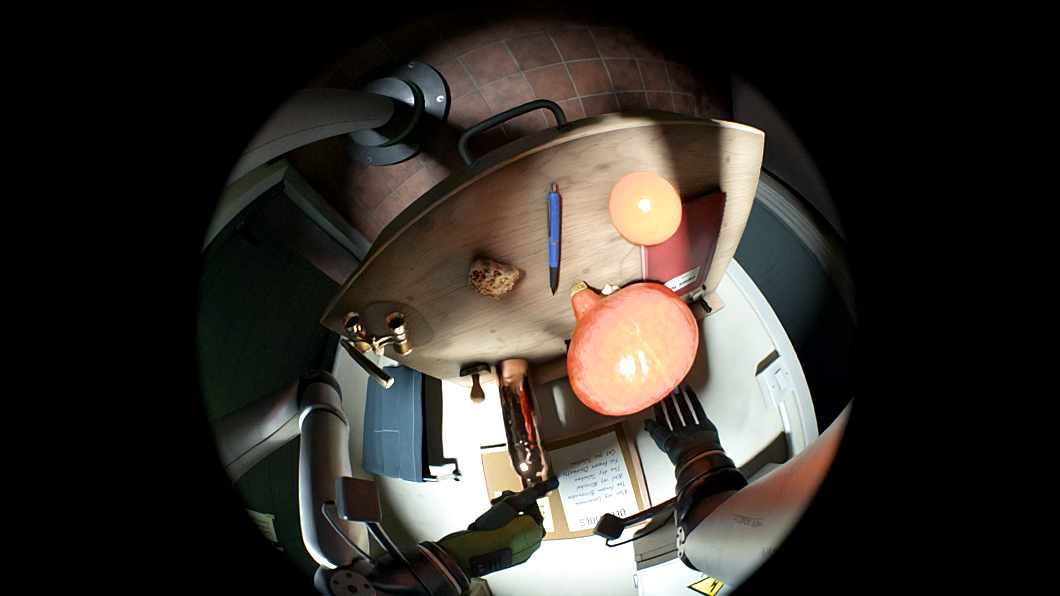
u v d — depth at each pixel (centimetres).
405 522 36.8
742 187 11.8
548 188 14.0
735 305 31.5
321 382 19.7
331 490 7.4
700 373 30.7
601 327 17.6
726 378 27.2
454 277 20.1
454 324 26.8
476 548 9.2
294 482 22.1
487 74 35.5
